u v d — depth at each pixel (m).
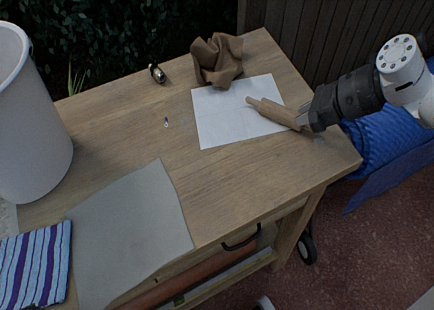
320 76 1.433
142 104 0.802
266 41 0.940
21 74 0.502
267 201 0.621
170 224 0.601
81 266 0.559
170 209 0.619
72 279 0.547
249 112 0.767
